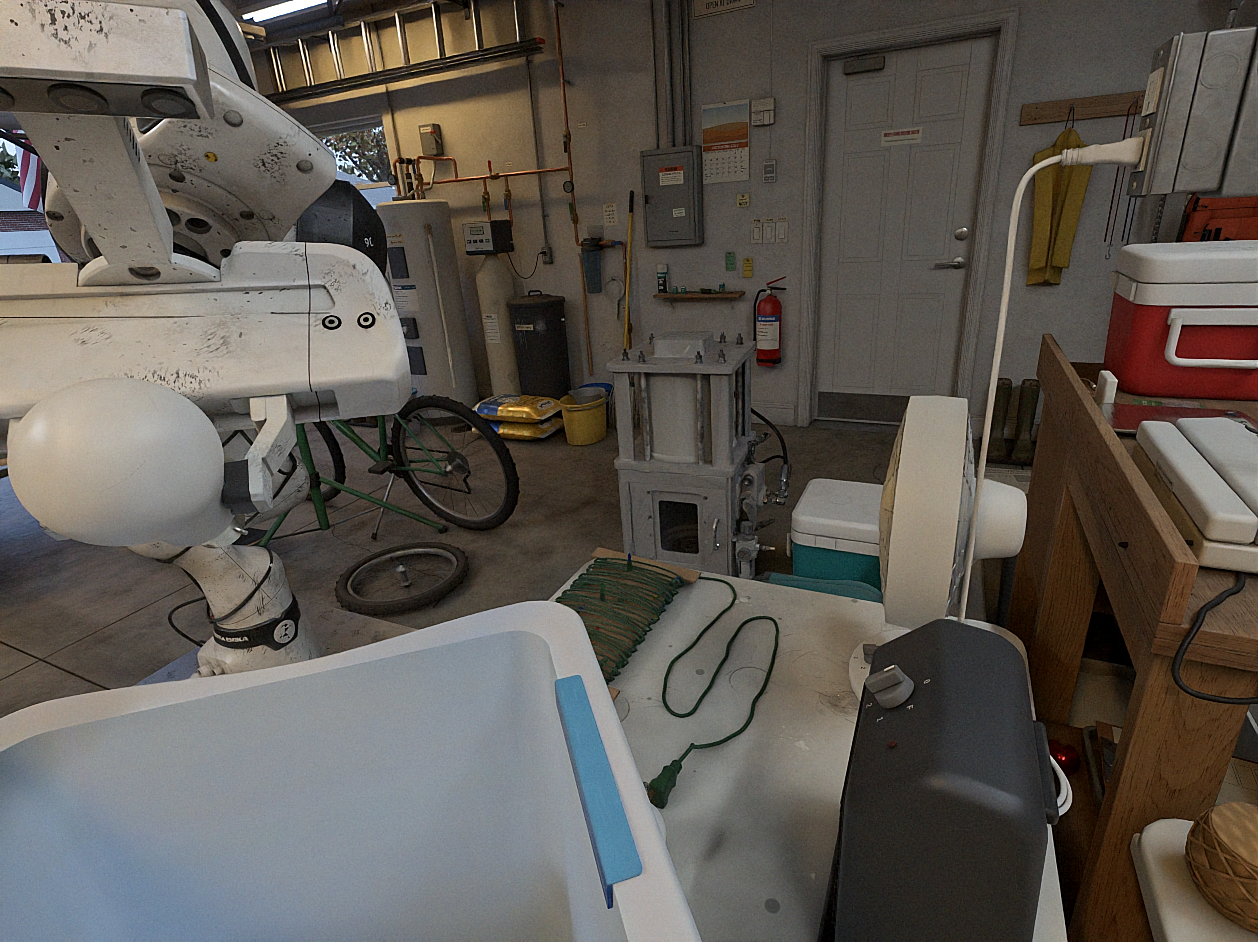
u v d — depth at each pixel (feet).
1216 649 2.047
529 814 1.400
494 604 7.813
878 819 1.362
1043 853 1.255
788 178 11.858
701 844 2.029
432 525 9.679
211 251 1.024
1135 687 2.440
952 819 1.284
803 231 12.016
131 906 1.209
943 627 1.723
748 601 3.268
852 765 1.498
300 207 1.026
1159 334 4.130
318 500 9.230
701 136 12.247
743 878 1.917
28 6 0.636
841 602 3.209
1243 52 1.415
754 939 1.755
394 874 1.346
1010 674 1.576
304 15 14.580
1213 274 3.895
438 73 13.873
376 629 3.943
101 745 1.123
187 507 0.741
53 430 0.660
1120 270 4.600
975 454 11.332
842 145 11.627
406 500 11.014
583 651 1.203
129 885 1.198
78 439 0.661
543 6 12.649
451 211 15.220
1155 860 1.889
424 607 7.849
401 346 0.969
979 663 1.596
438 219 13.966
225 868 1.241
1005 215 10.653
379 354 0.953
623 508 7.753
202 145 0.896
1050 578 4.354
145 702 1.146
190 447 0.729
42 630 7.908
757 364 13.351
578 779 0.937
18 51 0.632
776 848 2.000
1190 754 2.350
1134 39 9.268
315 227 1.357
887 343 12.481
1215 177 1.504
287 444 0.932
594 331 14.716
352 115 15.459
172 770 1.167
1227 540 2.269
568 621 1.296
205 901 1.247
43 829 1.106
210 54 1.073
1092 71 9.579
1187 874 1.845
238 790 1.210
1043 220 10.204
